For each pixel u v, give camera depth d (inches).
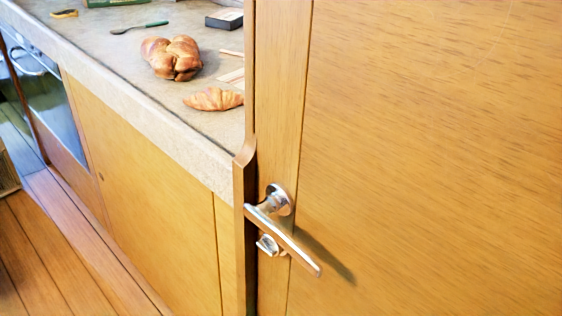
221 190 27.23
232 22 48.73
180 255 41.56
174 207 37.12
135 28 48.57
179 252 41.40
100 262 63.70
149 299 59.05
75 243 66.66
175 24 50.45
